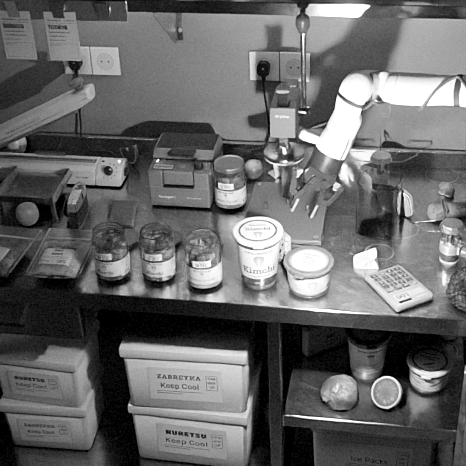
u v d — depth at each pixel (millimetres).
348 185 2580
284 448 2938
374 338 2350
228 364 2403
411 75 1988
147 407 2532
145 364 2440
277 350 2218
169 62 2643
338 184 2179
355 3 2209
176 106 2714
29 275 2276
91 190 2611
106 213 2504
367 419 2309
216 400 2478
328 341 2514
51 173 2621
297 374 2456
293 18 2512
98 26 2620
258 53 2573
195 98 2690
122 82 2702
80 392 2572
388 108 2606
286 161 2286
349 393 2318
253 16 2528
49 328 2328
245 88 2647
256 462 2628
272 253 2137
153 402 2515
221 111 2699
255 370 2639
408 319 2090
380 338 2349
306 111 2297
